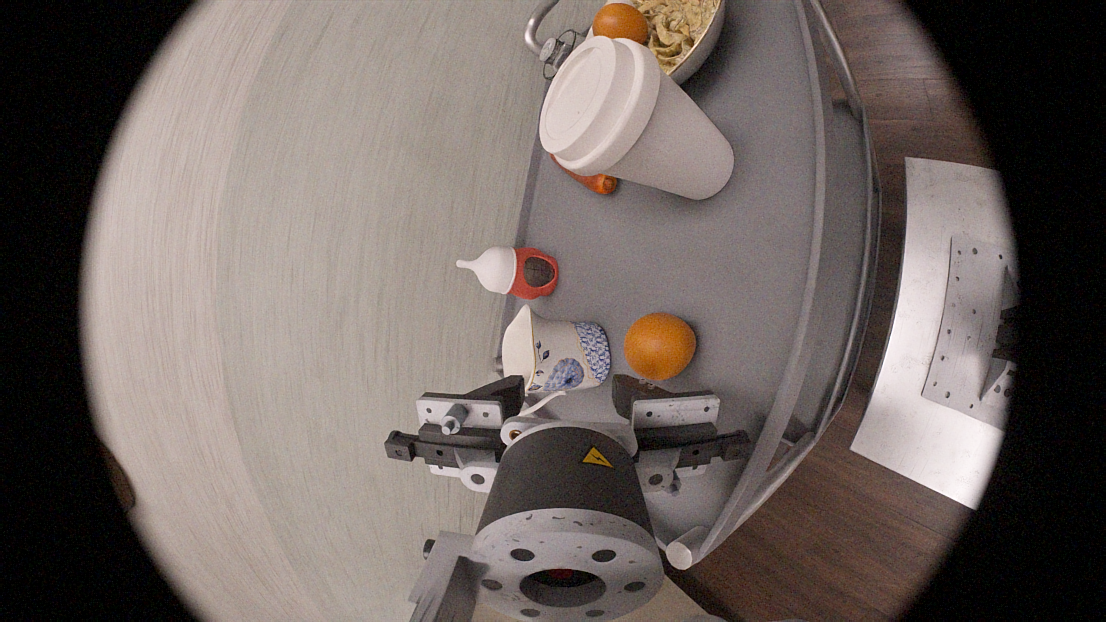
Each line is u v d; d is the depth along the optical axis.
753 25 0.145
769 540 0.657
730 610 0.662
